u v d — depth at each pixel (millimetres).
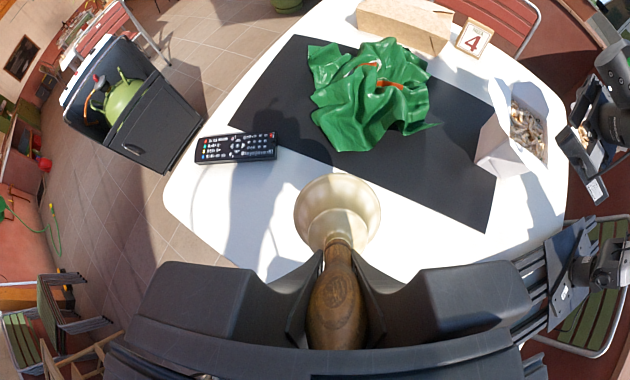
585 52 482
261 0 1581
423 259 324
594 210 485
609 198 395
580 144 147
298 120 388
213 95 1315
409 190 349
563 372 265
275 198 358
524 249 313
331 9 470
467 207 337
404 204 346
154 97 794
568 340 292
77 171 1286
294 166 369
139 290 1035
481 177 348
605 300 219
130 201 1174
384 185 353
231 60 1386
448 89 393
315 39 439
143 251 1092
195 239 1097
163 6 1819
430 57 417
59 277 751
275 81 413
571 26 446
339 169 364
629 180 266
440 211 339
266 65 428
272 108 398
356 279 91
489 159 316
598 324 203
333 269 96
